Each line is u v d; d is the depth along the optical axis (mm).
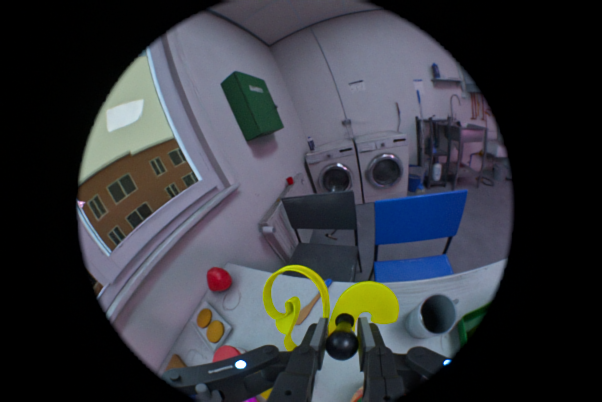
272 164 1055
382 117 1393
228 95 615
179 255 392
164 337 219
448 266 355
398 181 1301
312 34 911
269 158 1024
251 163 833
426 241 876
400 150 1133
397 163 1196
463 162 1118
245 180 775
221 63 547
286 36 981
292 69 1333
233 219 668
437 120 844
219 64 535
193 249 451
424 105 1026
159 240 365
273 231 719
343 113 1555
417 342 121
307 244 880
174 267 363
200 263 466
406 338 141
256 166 877
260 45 960
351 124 1613
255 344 236
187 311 350
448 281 175
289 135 1413
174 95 366
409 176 1376
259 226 845
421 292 201
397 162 1187
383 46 754
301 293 338
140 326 164
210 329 274
